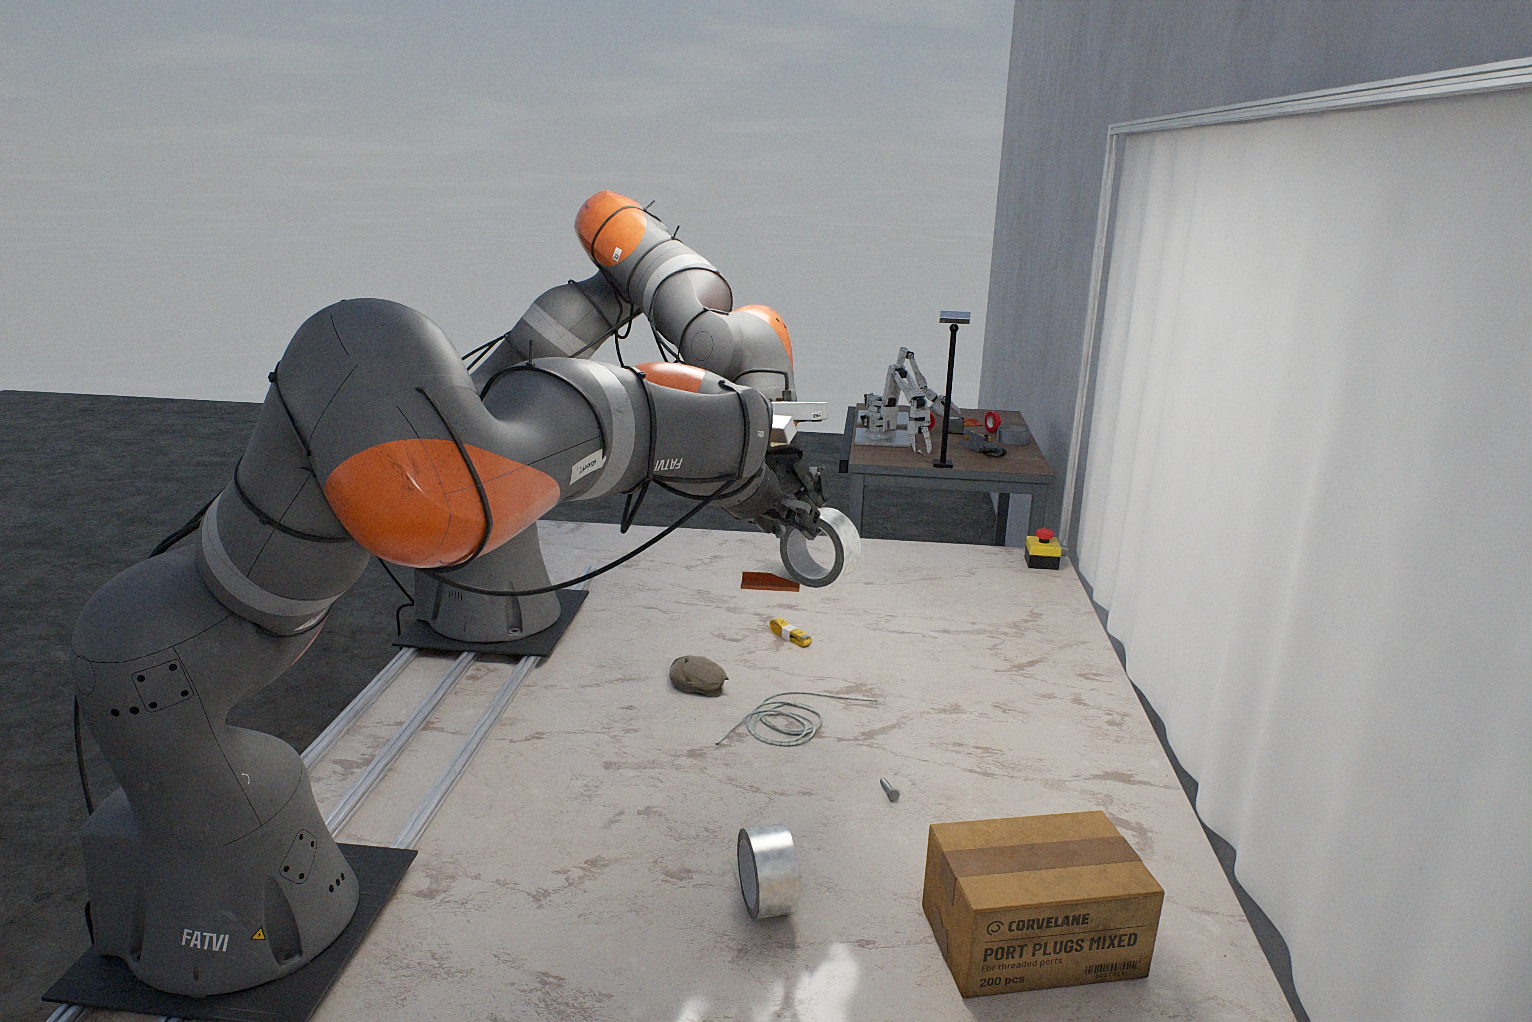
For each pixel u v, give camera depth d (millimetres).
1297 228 1253
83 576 4377
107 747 971
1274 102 1232
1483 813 819
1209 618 1470
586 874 1281
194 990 1039
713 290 1595
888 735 1612
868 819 1403
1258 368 1346
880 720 1655
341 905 1141
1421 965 900
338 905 1136
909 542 2438
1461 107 902
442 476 743
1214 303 1530
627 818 1392
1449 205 913
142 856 1050
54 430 6624
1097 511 2187
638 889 1257
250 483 827
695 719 1644
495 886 1255
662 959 1147
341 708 3393
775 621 1941
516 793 1440
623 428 939
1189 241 1641
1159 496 1710
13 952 2316
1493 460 833
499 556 1812
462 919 1199
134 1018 1045
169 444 6369
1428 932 894
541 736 1584
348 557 874
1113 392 2115
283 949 1093
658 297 1609
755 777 1493
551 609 1903
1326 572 1121
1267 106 1265
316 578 861
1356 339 1065
